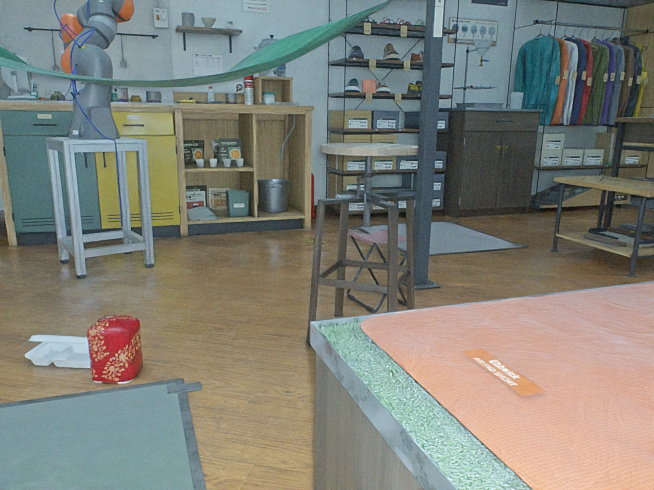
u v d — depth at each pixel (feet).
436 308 3.070
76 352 5.903
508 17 14.969
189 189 12.664
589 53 14.147
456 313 2.988
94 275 8.722
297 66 13.351
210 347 6.094
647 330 2.813
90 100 8.398
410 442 1.907
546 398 2.119
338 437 2.665
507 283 8.601
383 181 14.898
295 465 4.063
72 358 5.767
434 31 7.441
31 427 4.481
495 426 1.912
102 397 4.967
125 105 10.477
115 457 4.106
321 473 2.982
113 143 8.502
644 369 2.352
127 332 5.161
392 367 2.479
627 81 14.740
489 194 14.168
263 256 10.033
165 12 11.957
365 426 2.317
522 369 2.361
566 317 2.966
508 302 3.198
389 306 5.739
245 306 7.410
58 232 9.211
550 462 1.720
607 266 9.675
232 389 5.172
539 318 2.975
